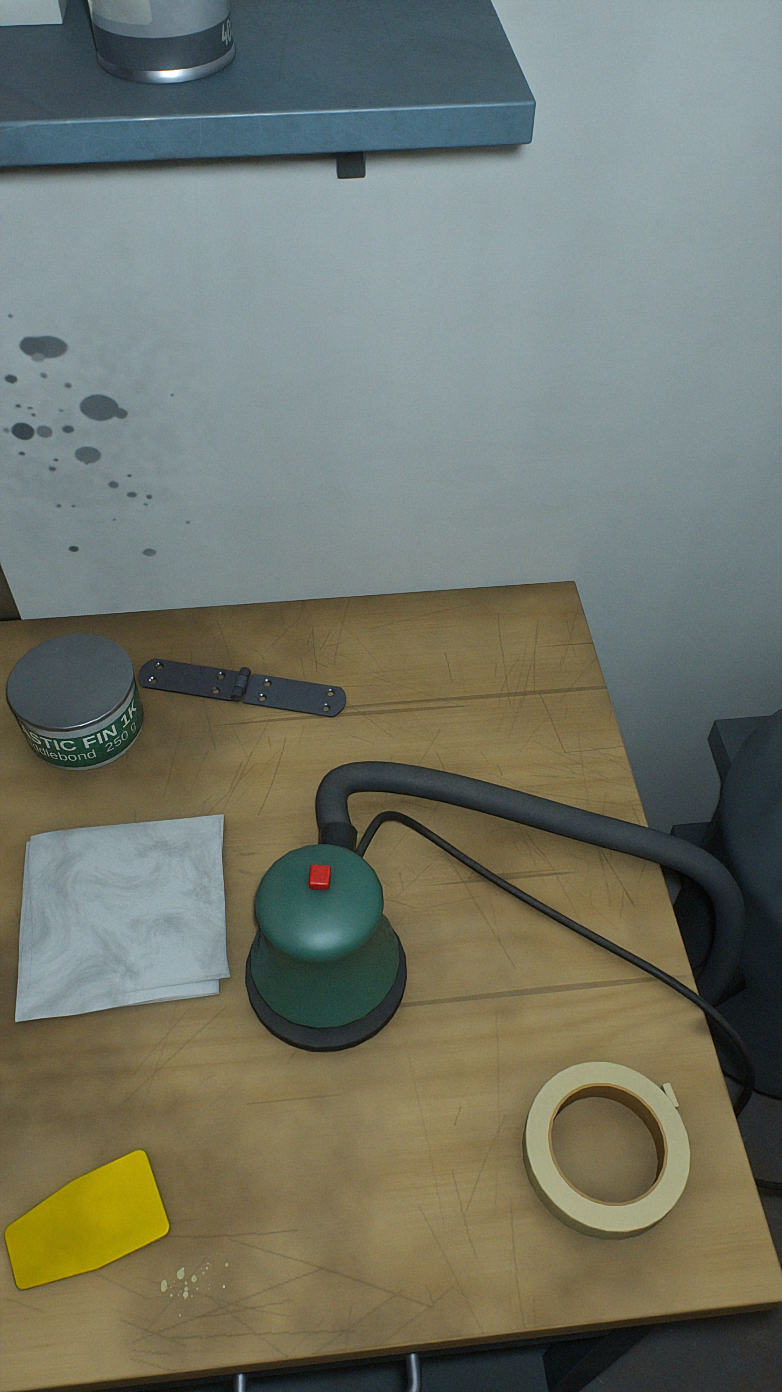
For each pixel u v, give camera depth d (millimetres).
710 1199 717
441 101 489
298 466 941
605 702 985
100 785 925
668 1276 688
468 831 897
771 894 1082
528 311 845
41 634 1035
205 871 856
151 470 928
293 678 1002
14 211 744
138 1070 770
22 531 966
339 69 511
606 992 808
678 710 1284
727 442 970
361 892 716
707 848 1242
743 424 956
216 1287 683
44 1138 740
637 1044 783
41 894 841
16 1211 711
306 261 794
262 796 918
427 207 772
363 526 1004
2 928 840
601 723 970
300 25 545
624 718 1285
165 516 970
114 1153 734
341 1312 674
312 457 935
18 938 834
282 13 555
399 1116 750
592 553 1062
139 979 801
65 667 922
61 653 932
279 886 719
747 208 797
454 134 498
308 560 1030
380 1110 753
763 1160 1590
